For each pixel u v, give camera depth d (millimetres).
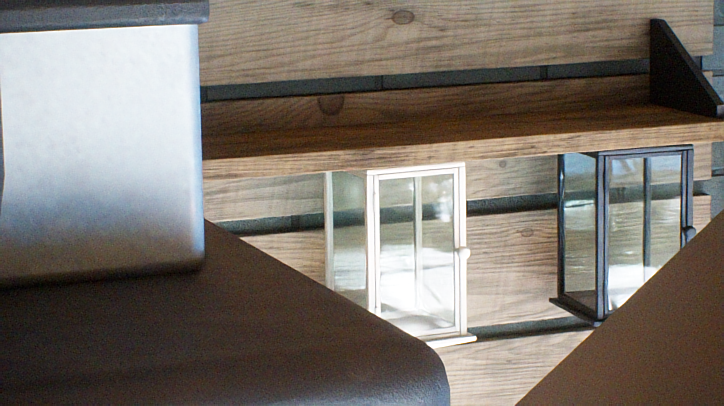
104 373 455
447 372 2511
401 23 2414
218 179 2168
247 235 2390
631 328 78
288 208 2398
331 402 465
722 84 2613
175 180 553
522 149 2296
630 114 2456
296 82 2398
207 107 2341
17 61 532
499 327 2550
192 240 558
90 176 544
